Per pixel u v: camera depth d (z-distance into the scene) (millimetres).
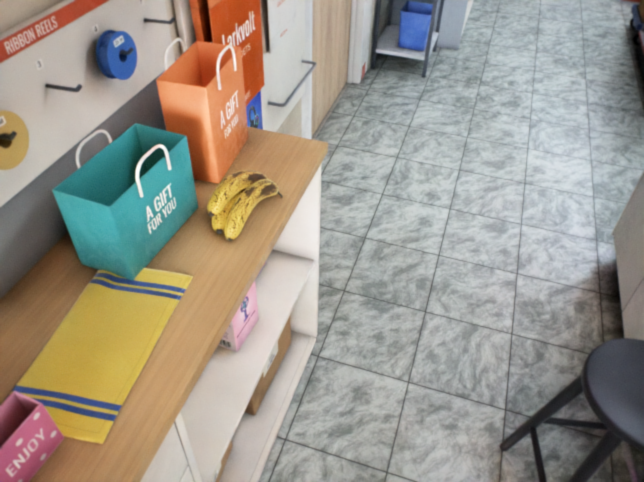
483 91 3490
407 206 2620
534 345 2041
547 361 1990
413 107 3315
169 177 1040
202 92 1090
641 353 1276
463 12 3757
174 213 1092
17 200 964
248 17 1531
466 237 2470
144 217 996
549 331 2091
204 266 1053
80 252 1017
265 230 1134
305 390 1873
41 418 732
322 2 2659
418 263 2340
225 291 1008
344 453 1714
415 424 1793
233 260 1067
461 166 2876
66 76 996
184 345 917
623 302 2043
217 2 1344
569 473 1688
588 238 2489
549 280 2289
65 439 791
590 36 4185
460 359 1985
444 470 1683
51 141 997
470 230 2506
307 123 2613
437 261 2352
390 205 2621
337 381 1903
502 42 4057
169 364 889
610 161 2950
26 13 905
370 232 2476
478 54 3893
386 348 2011
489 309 2163
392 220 2541
